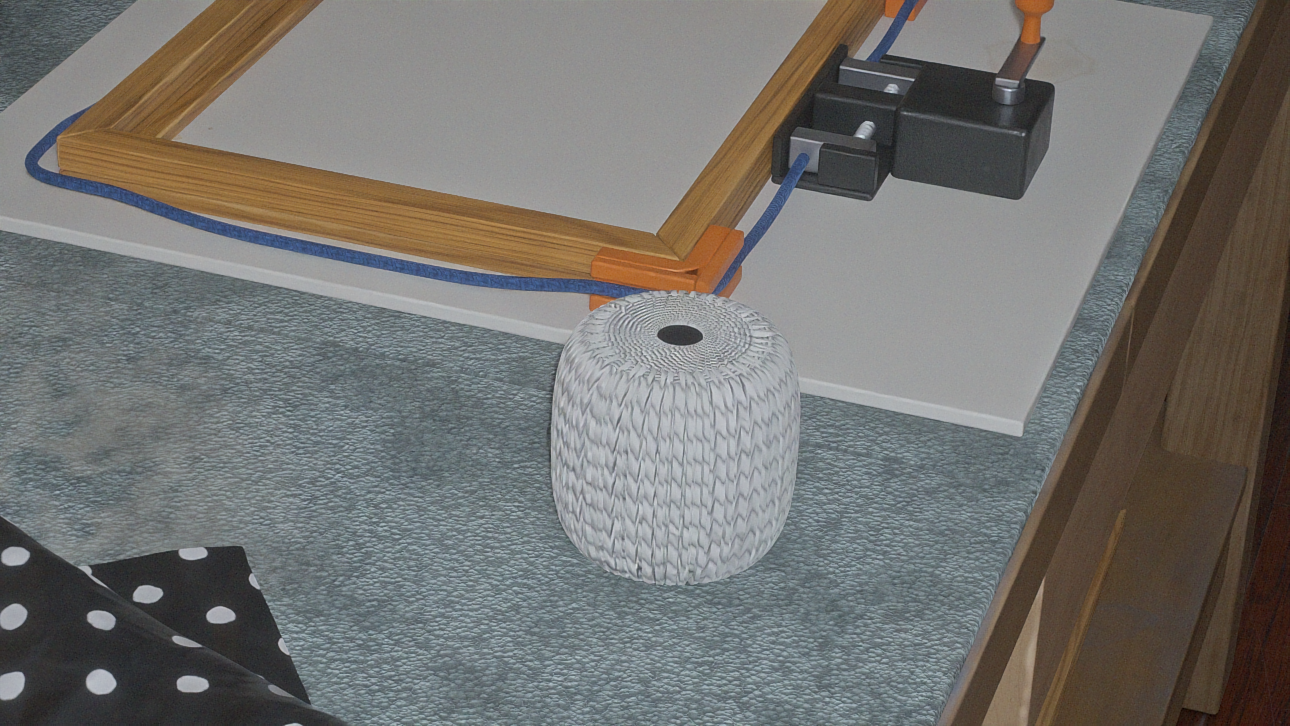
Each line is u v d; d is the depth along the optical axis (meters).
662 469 0.957
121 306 1.126
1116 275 1.175
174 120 1.225
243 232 1.155
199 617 0.957
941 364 1.101
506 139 1.238
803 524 1.022
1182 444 2.305
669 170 1.221
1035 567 1.054
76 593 0.917
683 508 0.965
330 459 1.044
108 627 0.909
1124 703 2.043
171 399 1.073
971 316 1.131
